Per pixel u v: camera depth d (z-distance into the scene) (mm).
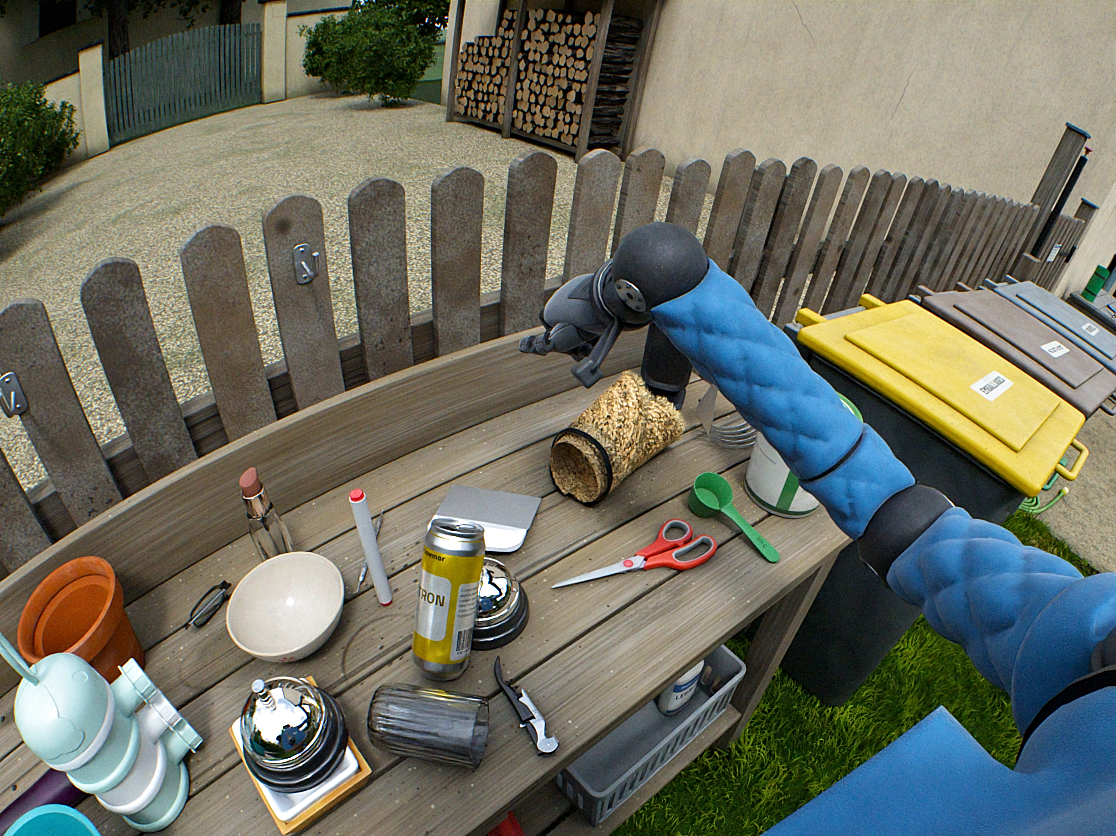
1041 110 2749
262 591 512
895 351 1035
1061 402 1184
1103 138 2622
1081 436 3409
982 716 1796
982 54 2722
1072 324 1678
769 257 1197
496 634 589
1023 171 3078
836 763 1572
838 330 1052
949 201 1596
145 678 341
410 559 633
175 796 390
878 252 1549
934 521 460
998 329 1337
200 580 532
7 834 236
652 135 4617
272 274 492
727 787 1454
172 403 481
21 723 233
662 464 839
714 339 408
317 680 518
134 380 423
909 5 2744
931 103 3146
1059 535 2569
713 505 801
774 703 1623
